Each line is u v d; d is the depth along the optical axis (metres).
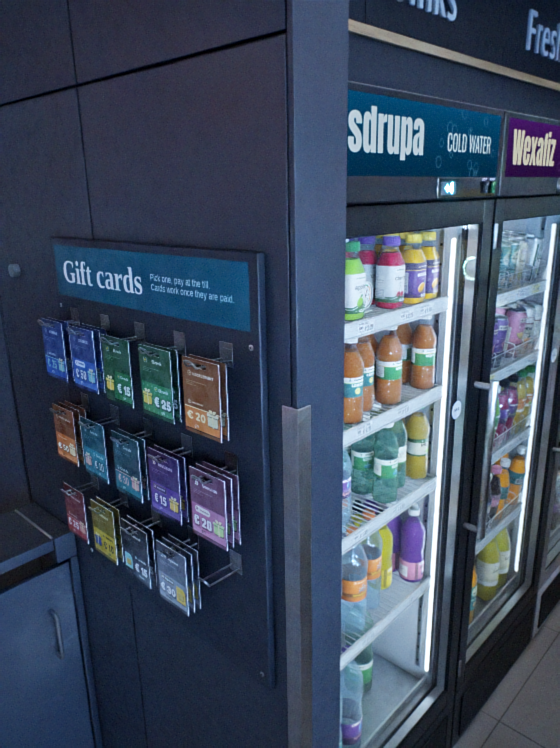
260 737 1.223
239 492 1.058
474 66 2.570
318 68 0.829
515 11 2.755
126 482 1.212
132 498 1.334
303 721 1.114
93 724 1.813
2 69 1.338
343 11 0.845
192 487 1.051
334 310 0.957
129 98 1.049
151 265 1.086
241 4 0.832
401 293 1.411
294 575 1.027
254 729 1.232
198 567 1.155
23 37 1.246
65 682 1.717
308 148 0.844
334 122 0.874
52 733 1.717
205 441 1.094
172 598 1.188
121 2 1.006
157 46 0.969
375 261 1.433
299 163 0.836
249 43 0.853
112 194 1.151
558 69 3.225
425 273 1.461
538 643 2.494
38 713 1.670
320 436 0.992
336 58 0.852
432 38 2.311
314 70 0.824
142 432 1.222
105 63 1.074
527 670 2.356
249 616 1.123
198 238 1.006
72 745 1.777
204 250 0.977
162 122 1.003
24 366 1.622
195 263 0.999
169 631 1.390
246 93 0.862
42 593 1.609
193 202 0.994
